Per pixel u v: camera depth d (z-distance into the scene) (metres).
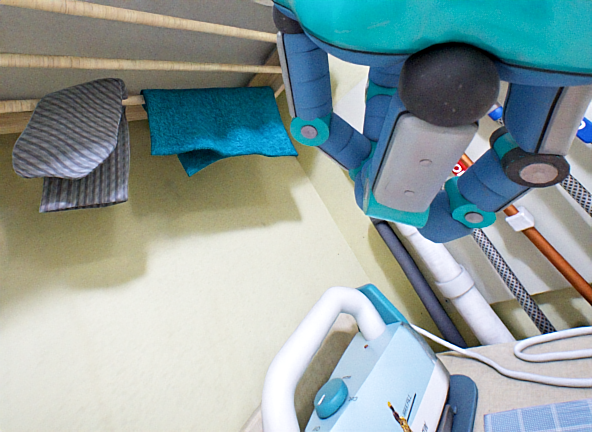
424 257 0.451
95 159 0.288
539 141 0.083
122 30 0.387
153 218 0.425
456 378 0.363
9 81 0.363
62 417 0.274
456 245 0.460
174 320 0.360
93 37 0.373
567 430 0.256
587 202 0.342
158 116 0.383
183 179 0.494
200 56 0.512
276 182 0.611
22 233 0.336
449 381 0.341
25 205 0.354
